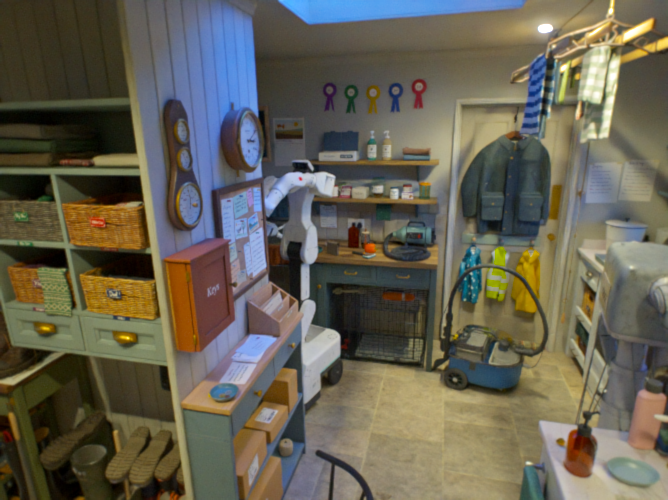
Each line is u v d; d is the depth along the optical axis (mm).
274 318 1989
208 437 1555
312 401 2872
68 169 1409
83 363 2086
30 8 1648
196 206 1461
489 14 2191
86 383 2111
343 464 1452
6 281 1657
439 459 2448
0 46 1729
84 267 1571
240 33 1820
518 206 3346
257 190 2033
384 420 2783
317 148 3610
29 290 1680
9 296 1672
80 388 2110
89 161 1528
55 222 1609
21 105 1375
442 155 3383
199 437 1566
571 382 3166
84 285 1531
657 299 1373
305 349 2939
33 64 1714
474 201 3465
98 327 1569
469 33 2624
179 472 1800
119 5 1168
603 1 1993
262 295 2127
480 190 3391
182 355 1528
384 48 3068
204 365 1680
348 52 3205
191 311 1434
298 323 2225
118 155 1480
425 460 2443
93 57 1642
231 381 1653
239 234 1880
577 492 1105
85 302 1585
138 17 1219
